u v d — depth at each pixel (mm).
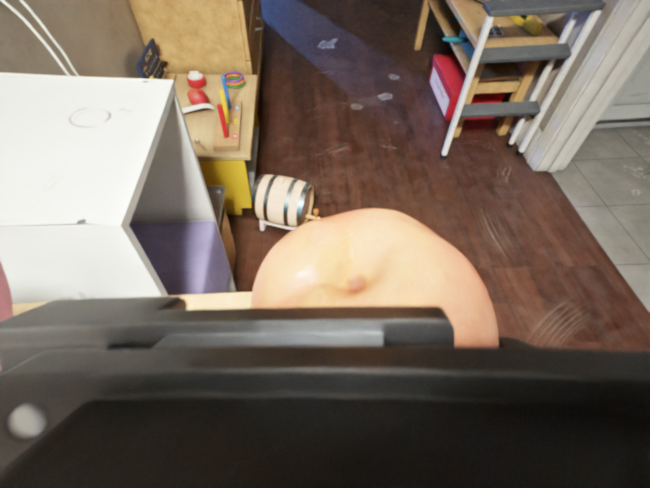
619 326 1327
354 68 2442
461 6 1877
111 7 1404
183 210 1026
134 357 58
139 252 587
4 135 646
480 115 1717
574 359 51
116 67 1403
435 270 99
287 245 116
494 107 1727
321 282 109
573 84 1579
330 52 2569
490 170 1833
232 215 1613
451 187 1754
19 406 57
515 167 1849
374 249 110
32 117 680
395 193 1722
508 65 1880
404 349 55
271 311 74
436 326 66
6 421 58
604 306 1374
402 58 2533
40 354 62
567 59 1574
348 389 51
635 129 2042
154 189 966
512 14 1418
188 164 912
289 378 52
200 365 54
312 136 1983
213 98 1621
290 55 2530
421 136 2000
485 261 1486
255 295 120
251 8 1934
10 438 58
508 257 1501
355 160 1866
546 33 1691
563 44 1567
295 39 2674
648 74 1782
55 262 583
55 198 561
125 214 548
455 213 1648
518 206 1682
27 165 603
